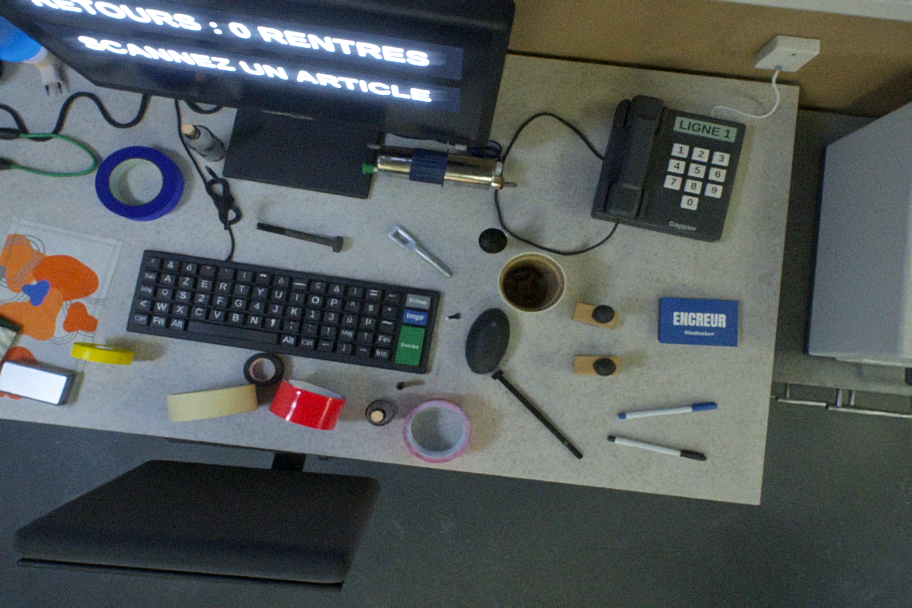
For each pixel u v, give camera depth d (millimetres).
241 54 663
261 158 932
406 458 906
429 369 917
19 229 933
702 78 957
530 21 879
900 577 1610
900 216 819
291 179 929
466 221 937
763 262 932
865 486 1629
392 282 928
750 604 1603
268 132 935
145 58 718
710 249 934
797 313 1006
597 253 933
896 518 1623
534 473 905
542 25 886
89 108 950
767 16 802
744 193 941
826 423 1643
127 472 959
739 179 943
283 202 938
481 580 1607
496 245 860
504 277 885
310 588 728
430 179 899
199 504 842
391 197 939
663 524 1620
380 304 911
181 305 904
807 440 1639
